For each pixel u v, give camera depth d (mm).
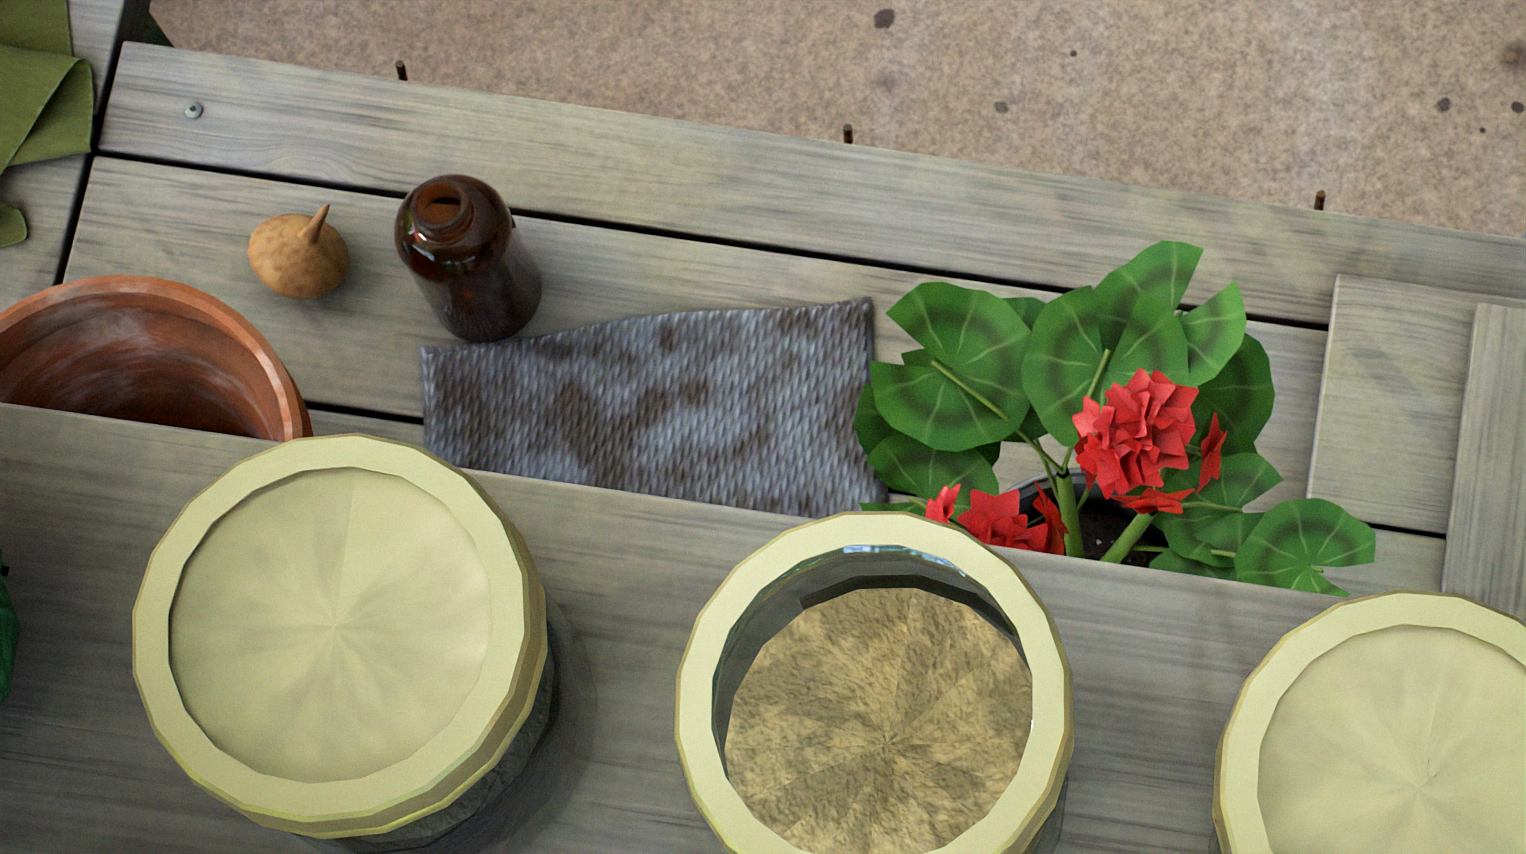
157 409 1455
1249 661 734
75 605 741
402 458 643
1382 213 2425
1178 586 739
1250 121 2446
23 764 731
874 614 681
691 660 631
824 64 2463
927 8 2475
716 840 724
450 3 2480
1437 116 2446
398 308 1513
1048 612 634
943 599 683
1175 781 727
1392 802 625
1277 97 2452
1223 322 1286
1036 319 1282
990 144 2443
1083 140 2444
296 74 1546
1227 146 2441
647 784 728
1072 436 1277
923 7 2475
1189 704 731
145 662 632
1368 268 1513
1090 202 1524
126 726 733
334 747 631
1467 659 633
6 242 1522
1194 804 725
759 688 677
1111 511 1422
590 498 746
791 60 2464
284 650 636
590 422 1494
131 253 1521
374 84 1544
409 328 1510
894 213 1523
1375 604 632
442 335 1509
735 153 1532
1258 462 1302
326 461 643
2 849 726
